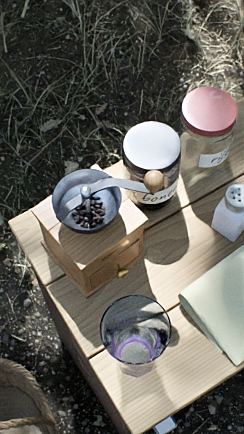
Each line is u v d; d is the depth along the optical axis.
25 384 1.287
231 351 0.843
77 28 1.583
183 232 0.937
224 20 1.715
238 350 0.844
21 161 1.517
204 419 1.312
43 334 1.405
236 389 1.342
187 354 0.848
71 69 1.578
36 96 1.551
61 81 1.570
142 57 1.627
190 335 0.861
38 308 1.435
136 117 1.617
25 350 1.388
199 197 0.968
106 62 1.597
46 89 1.479
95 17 1.599
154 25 1.651
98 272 0.844
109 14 1.612
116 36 1.617
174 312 0.877
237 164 0.995
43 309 1.434
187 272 0.906
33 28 1.544
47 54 1.559
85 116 1.584
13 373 1.270
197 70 1.675
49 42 1.560
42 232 0.883
